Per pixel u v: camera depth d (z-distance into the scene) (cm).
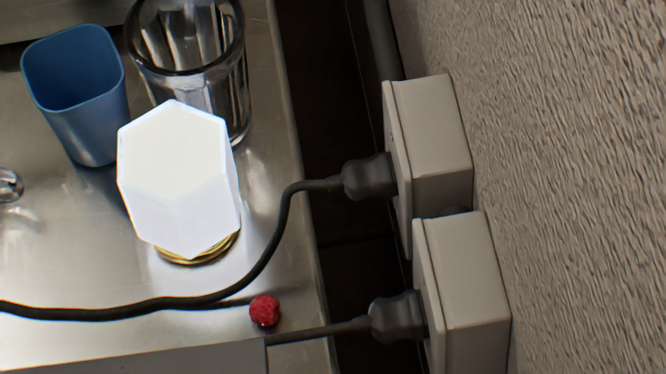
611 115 48.8
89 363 72.3
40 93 99.7
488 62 74.8
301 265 98.4
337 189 93.2
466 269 83.7
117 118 98.7
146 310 96.8
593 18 49.0
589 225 55.7
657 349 47.9
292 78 190.2
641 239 47.5
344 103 187.7
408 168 87.4
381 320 87.2
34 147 104.6
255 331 95.7
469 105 85.3
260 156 103.5
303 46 193.2
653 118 43.3
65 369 72.2
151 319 96.5
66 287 98.0
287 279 97.8
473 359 86.0
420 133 89.1
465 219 85.5
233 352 72.4
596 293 56.6
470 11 78.3
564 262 62.5
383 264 174.2
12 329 96.4
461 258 84.1
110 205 101.6
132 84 107.5
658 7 40.7
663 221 44.2
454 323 81.8
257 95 106.5
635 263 49.0
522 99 66.2
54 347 95.5
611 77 47.9
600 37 48.5
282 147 103.9
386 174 92.7
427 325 86.8
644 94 43.9
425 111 90.0
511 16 65.4
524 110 66.2
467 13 79.6
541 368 74.5
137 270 98.6
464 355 85.2
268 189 101.9
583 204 56.2
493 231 84.2
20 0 103.7
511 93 69.1
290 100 106.6
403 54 122.9
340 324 87.6
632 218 48.3
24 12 104.9
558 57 56.2
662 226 44.5
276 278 97.9
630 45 44.6
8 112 106.4
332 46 193.0
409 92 90.9
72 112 95.0
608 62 47.9
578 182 56.5
